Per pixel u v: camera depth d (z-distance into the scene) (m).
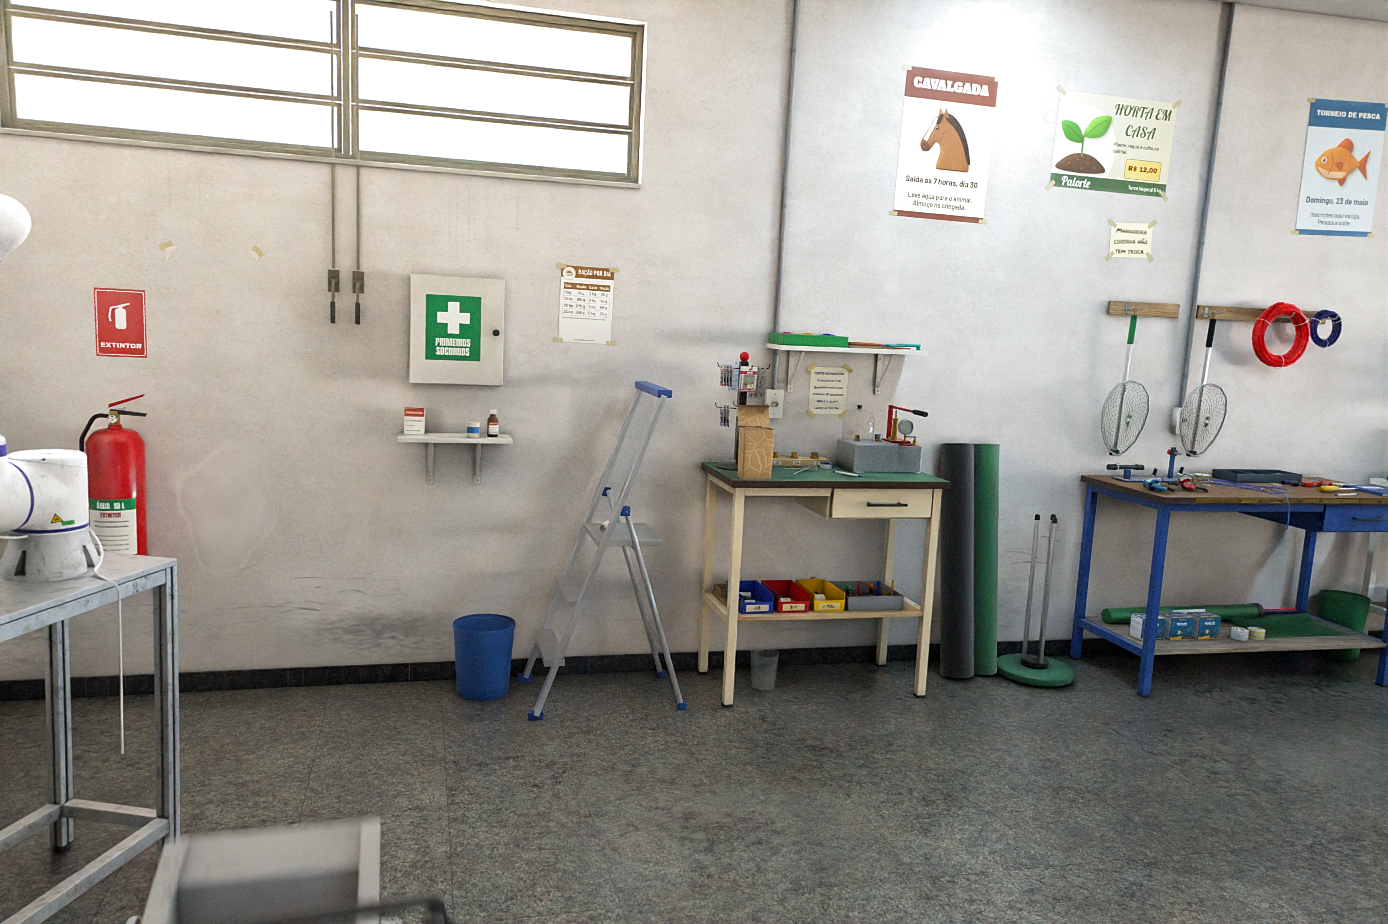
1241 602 5.135
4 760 3.348
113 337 3.726
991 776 3.557
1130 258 4.698
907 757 3.673
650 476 4.294
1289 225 4.877
